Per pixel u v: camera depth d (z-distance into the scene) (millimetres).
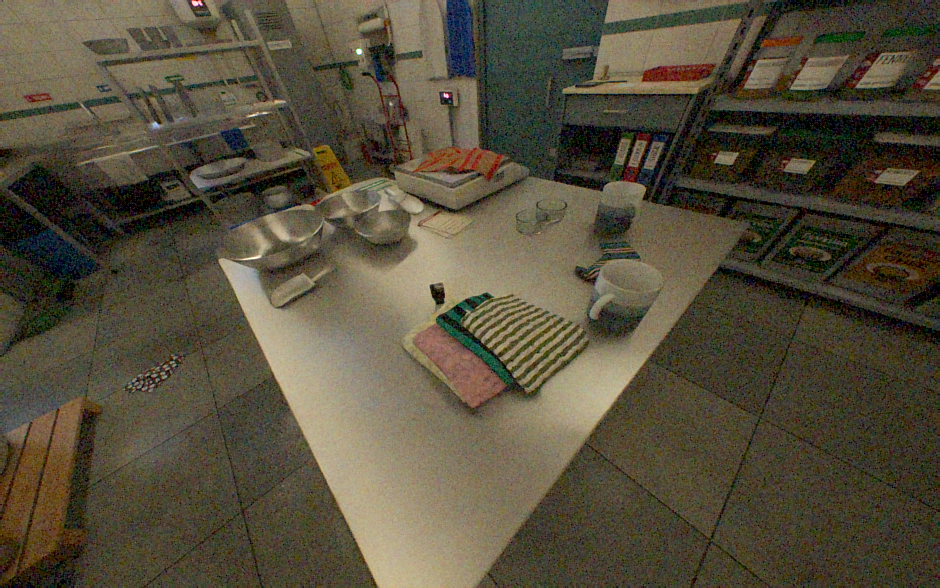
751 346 1292
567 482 983
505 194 928
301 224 831
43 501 1036
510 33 2173
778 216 1364
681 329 1403
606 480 975
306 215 816
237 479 1111
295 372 480
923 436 968
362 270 688
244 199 2726
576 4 1794
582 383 407
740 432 1038
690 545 834
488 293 561
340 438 387
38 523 983
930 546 780
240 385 1448
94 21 2665
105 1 2651
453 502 318
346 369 472
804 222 1296
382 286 632
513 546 875
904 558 769
